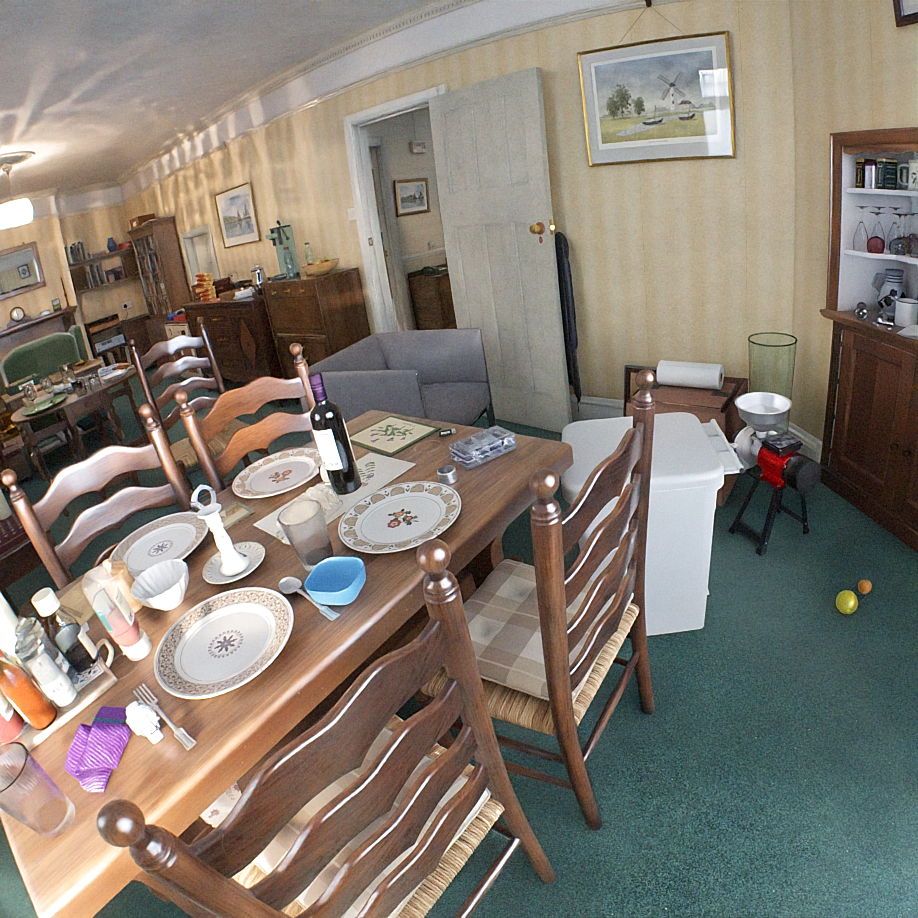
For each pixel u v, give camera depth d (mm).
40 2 1059
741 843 1022
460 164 2787
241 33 2203
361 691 424
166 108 3033
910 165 1763
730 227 2451
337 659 734
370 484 1204
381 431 1487
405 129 4584
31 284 3980
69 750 447
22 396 2626
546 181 2560
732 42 2076
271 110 3361
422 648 519
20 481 2829
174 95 2817
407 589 880
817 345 2370
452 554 984
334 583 871
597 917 876
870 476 2164
